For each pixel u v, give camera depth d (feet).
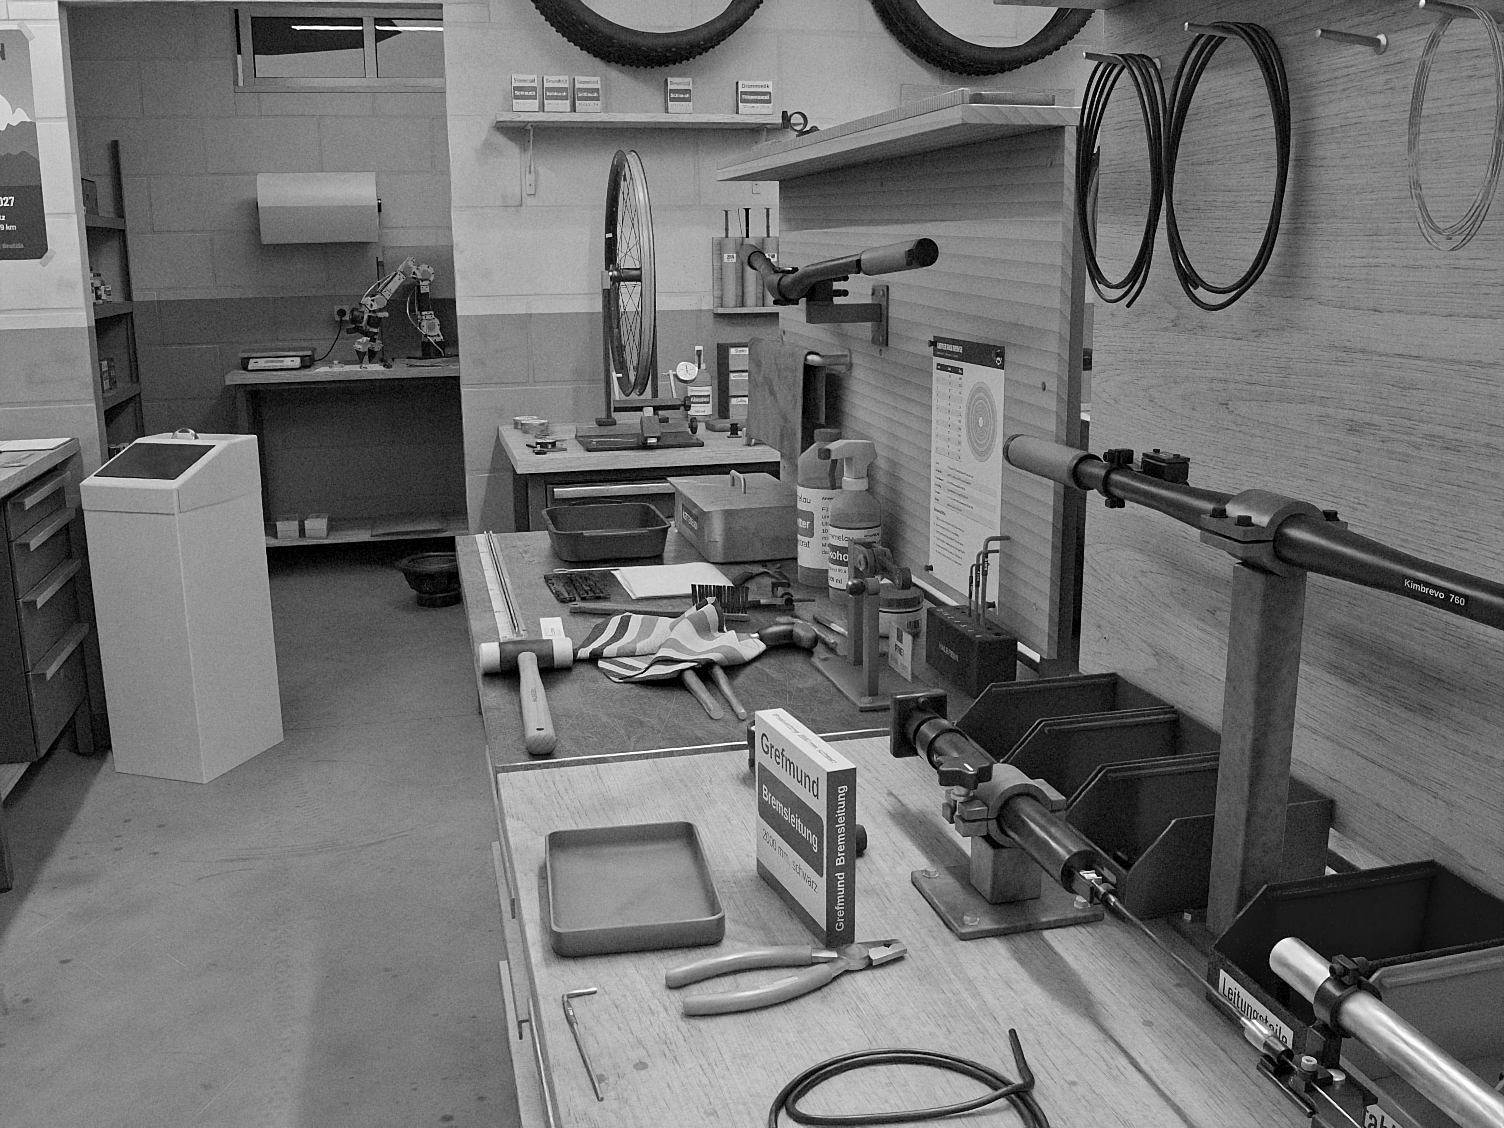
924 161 5.418
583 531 6.855
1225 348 3.557
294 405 20.660
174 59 19.239
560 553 6.926
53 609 11.477
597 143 12.698
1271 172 3.309
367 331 19.591
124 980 8.575
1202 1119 2.417
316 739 12.945
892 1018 2.768
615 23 11.695
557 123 12.167
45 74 11.459
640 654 5.258
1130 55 3.722
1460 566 2.776
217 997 8.385
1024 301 4.621
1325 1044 2.178
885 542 6.180
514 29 12.308
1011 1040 2.663
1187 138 3.659
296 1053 7.788
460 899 9.696
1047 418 4.510
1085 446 4.884
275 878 10.028
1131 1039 2.676
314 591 18.697
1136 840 3.502
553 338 12.987
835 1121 2.417
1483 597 2.202
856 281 6.342
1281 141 3.161
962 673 4.822
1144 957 2.990
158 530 11.402
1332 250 3.107
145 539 11.463
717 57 12.790
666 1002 2.839
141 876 10.052
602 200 12.822
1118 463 3.431
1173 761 3.478
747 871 3.444
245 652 12.297
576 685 4.946
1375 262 2.967
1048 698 4.176
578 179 12.728
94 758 12.461
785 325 7.591
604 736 4.421
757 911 3.233
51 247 11.765
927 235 5.441
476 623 5.789
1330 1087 2.117
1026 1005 2.808
